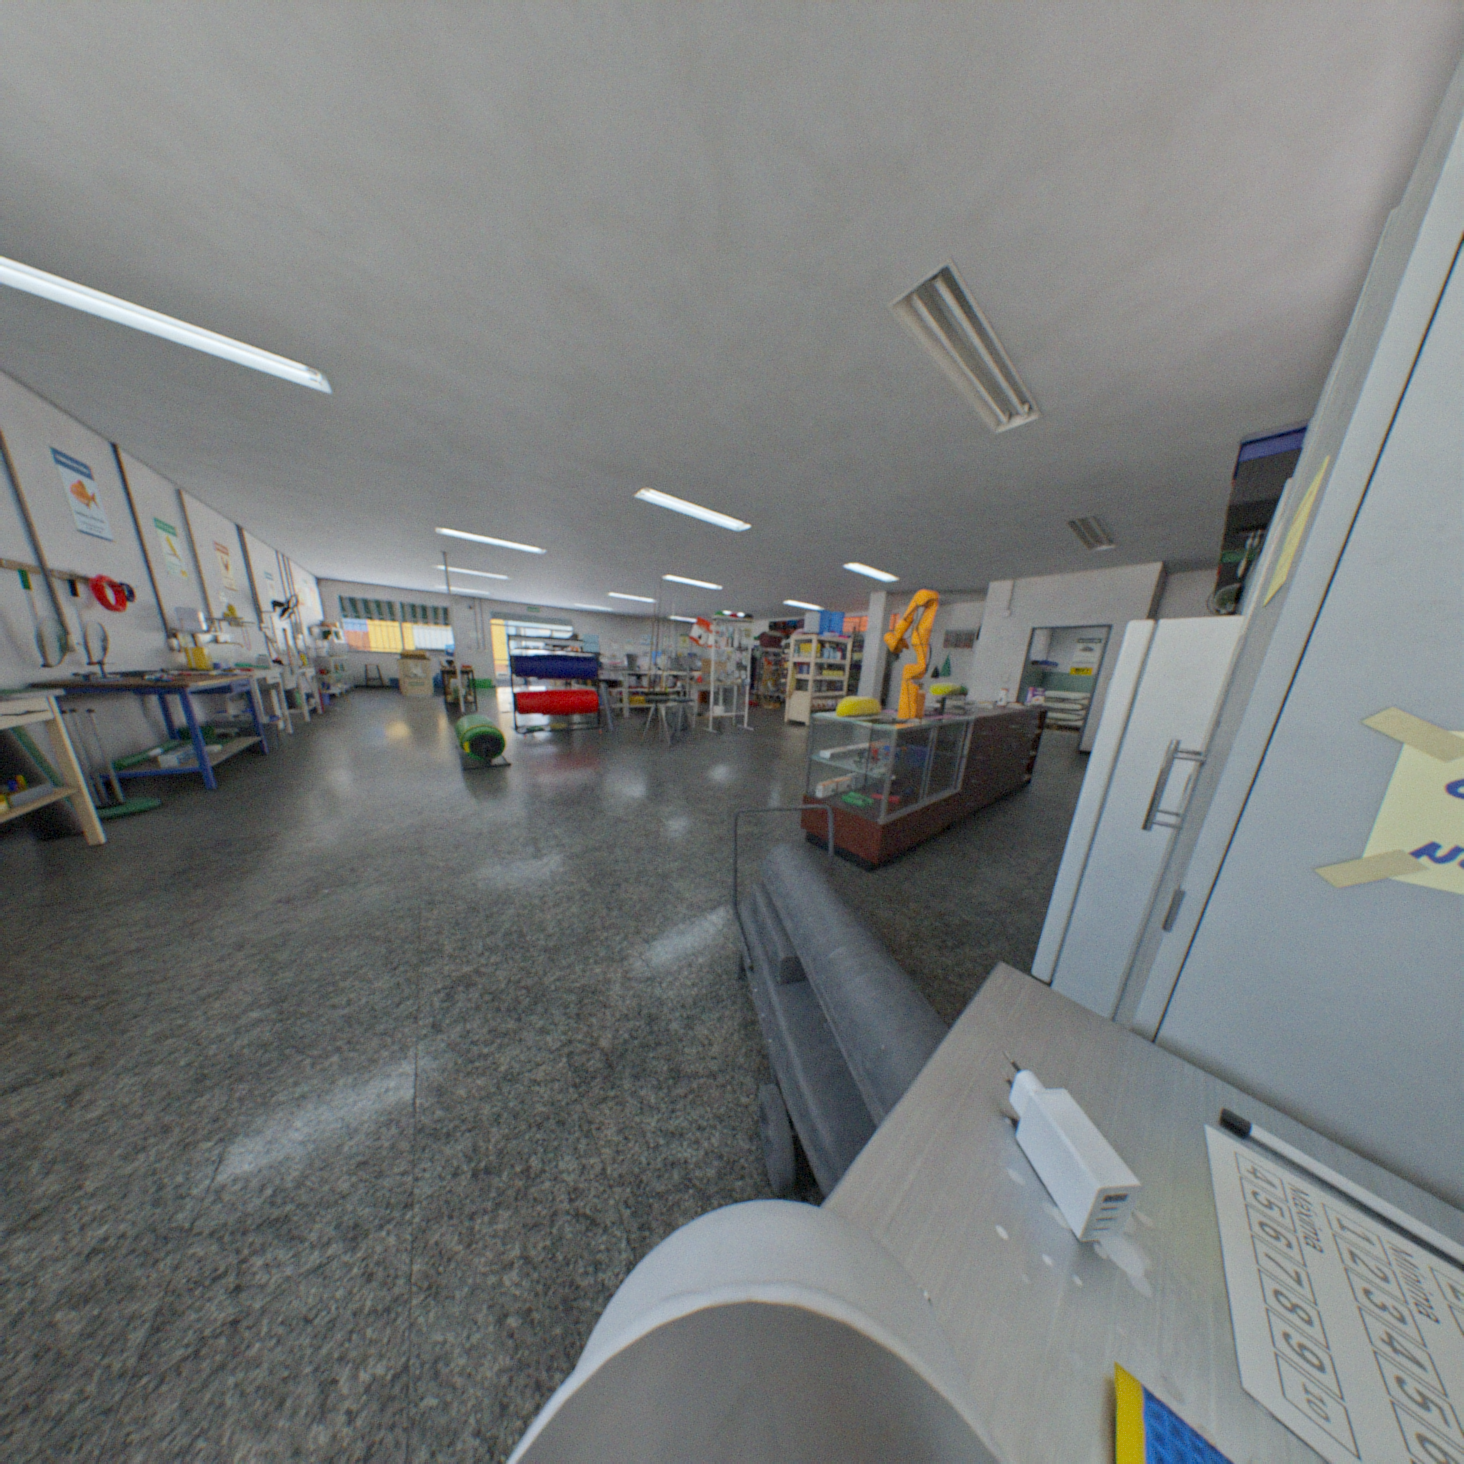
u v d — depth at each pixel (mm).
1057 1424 160
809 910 1053
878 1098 654
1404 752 283
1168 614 5381
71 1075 935
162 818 2274
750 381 2116
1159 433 2386
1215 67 967
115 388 2443
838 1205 222
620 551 5606
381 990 1207
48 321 1939
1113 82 999
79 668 2579
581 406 2397
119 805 2306
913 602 1988
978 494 3305
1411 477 271
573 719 6545
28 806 1645
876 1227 214
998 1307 189
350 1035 1063
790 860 1288
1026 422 2341
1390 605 282
